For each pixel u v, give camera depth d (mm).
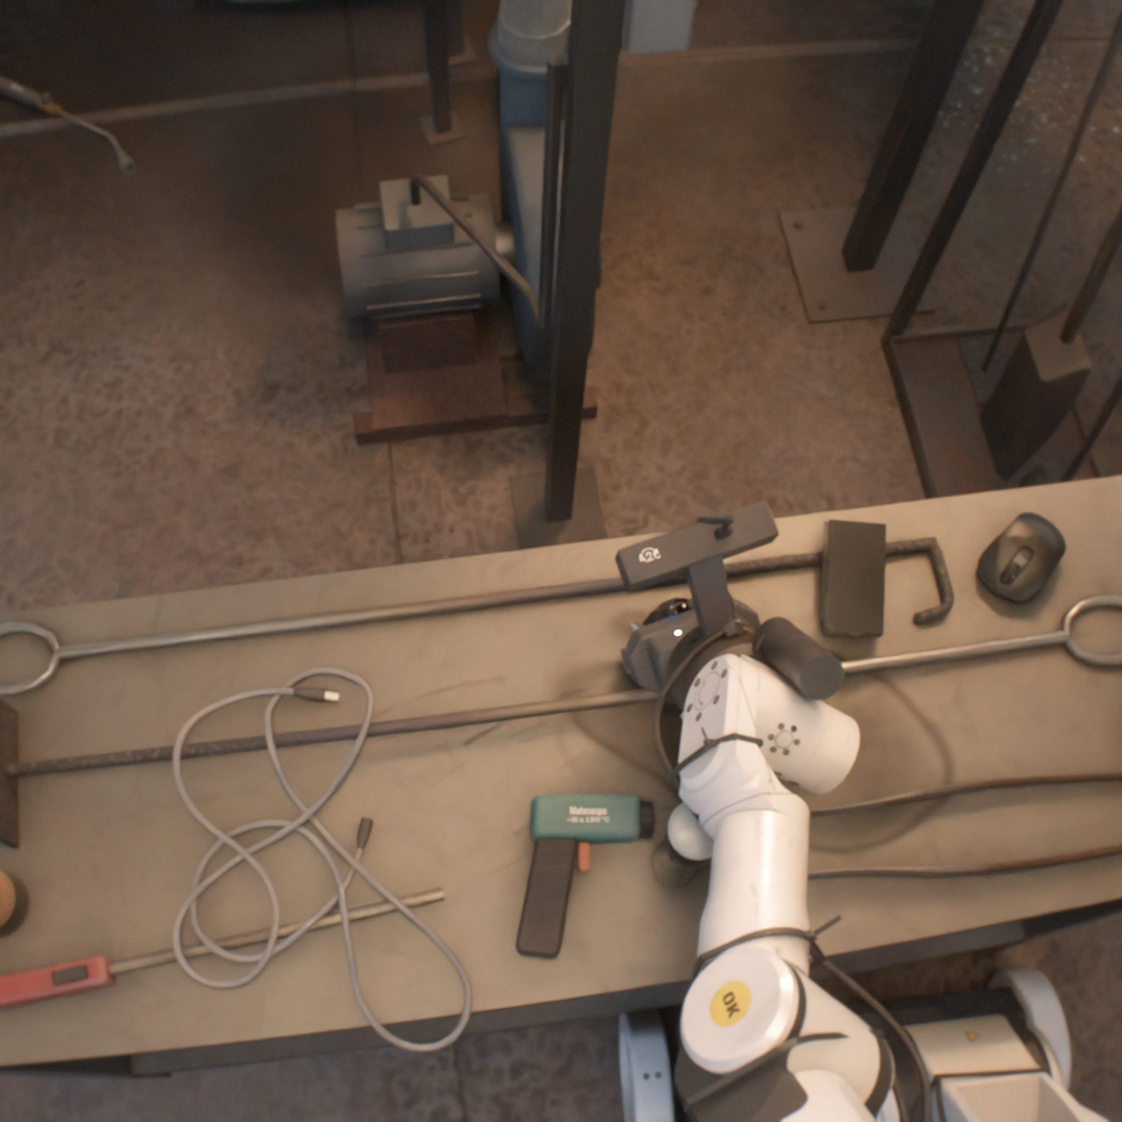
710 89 2438
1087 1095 1734
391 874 1110
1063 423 2131
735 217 2315
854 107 2437
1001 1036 1175
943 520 1266
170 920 1085
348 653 1188
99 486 2056
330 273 2234
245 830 1114
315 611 1203
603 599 1219
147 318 2186
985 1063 1137
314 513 2051
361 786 1140
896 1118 1143
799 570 1238
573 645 1200
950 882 1123
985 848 1136
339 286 2224
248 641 1189
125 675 1171
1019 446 1984
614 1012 1578
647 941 1095
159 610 1197
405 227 1794
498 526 2054
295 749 1150
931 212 2341
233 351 2165
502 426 2116
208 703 1164
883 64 2487
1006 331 2197
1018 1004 1591
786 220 2308
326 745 1153
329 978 1072
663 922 1102
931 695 1193
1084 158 2416
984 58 2510
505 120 1866
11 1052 1033
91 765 1104
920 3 2563
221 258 2240
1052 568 1214
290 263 2240
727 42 2491
